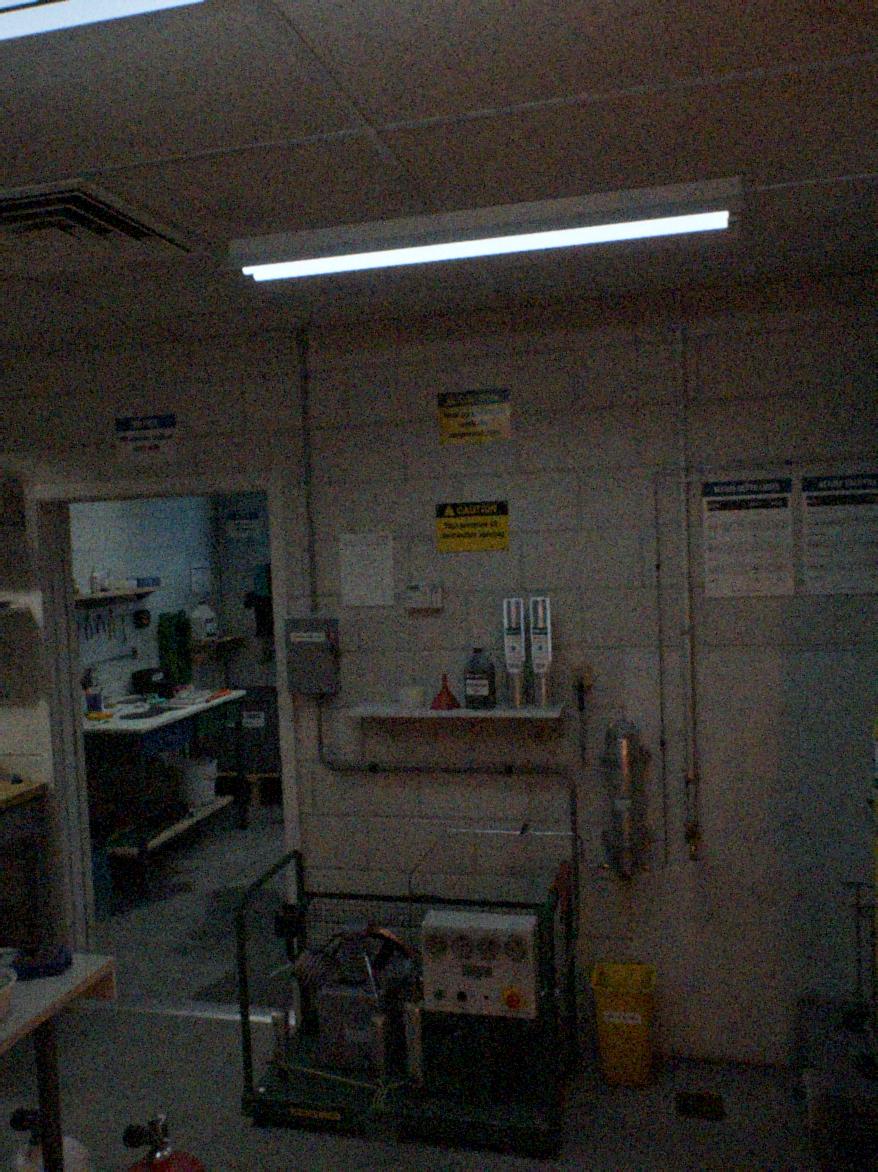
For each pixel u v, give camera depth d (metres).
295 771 3.683
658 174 2.173
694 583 3.297
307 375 3.580
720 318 3.221
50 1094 1.716
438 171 2.100
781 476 3.208
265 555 7.466
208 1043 3.652
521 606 3.314
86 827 4.121
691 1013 3.392
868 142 2.039
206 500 7.383
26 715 3.966
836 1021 3.146
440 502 3.492
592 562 3.375
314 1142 3.023
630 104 1.809
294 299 3.151
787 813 3.271
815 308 3.149
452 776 3.548
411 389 3.489
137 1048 3.638
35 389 3.858
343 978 3.331
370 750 3.618
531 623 3.307
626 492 3.331
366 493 3.557
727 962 3.351
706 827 3.338
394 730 3.586
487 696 3.337
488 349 3.413
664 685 3.341
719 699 3.300
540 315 3.362
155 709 5.694
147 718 5.444
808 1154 2.867
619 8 1.474
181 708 5.714
